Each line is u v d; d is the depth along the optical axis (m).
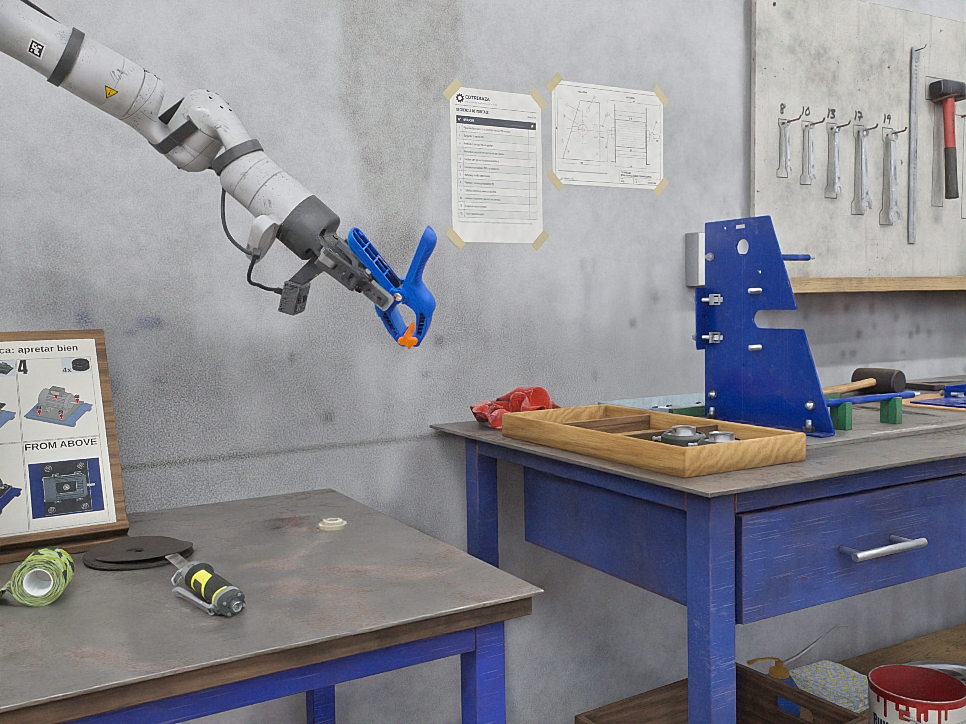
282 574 1.135
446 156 1.747
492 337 1.817
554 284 1.886
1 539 1.212
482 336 1.806
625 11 1.945
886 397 1.583
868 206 2.287
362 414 1.684
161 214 1.491
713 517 1.169
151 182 1.481
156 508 1.509
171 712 0.888
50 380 1.349
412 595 1.043
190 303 1.520
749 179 2.150
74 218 1.427
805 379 1.508
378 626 0.950
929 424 1.577
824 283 2.106
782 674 1.962
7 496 1.251
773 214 2.154
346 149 1.645
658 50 1.995
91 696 0.822
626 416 1.552
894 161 2.328
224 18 1.527
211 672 0.875
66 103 1.414
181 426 1.522
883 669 1.783
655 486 1.259
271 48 1.569
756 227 1.583
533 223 1.852
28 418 1.311
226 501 1.562
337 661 0.972
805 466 1.254
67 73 1.066
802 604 1.261
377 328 1.691
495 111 1.796
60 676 0.839
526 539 1.656
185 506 1.530
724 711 1.194
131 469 1.486
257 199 1.155
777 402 1.561
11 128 1.379
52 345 1.375
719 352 1.674
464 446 1.797
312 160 1.614
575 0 1.879
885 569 1.347
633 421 1.554
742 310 1.620
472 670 1.068
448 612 0.991
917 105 2.388
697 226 2.076
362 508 1.488
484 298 1.804
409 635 0.980
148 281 1.486
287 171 1.593
